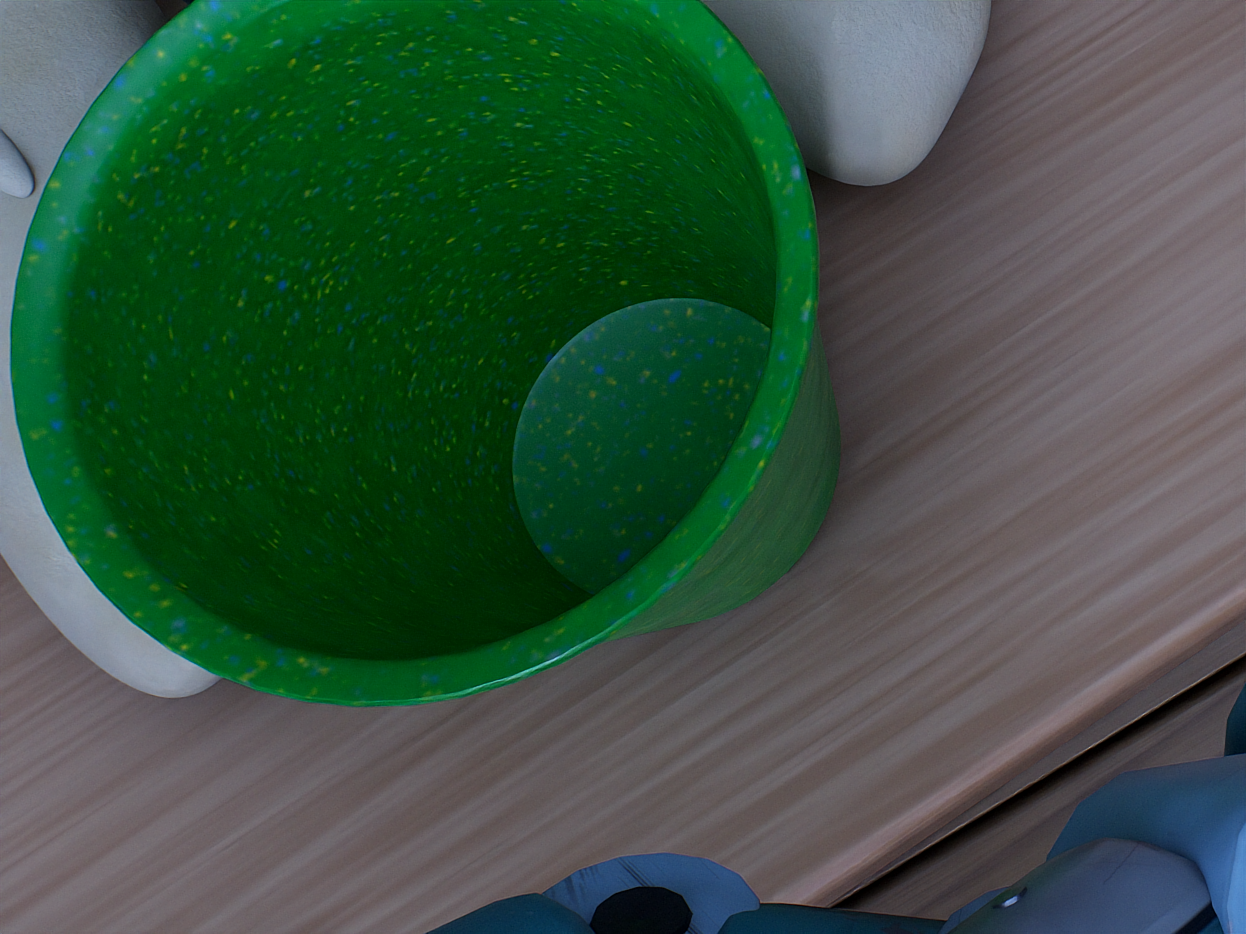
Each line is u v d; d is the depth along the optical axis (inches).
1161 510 12.60
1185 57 13.35
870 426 12.84
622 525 12.50
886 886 13.01
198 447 9.72
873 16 12.14
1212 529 12.55
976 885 12.92
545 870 12.26
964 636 12.47
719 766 12.35
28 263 9.03
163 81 9.29
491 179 11.18
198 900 12.33
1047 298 12.99
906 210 13.19
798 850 12.20
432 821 12.37
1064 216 13.12
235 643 8.59
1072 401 12.81
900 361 12.94
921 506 12.69
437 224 11.23
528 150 11.04
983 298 13.01
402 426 11.53
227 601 8.91
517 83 10.43
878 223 13.18
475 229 11.47
